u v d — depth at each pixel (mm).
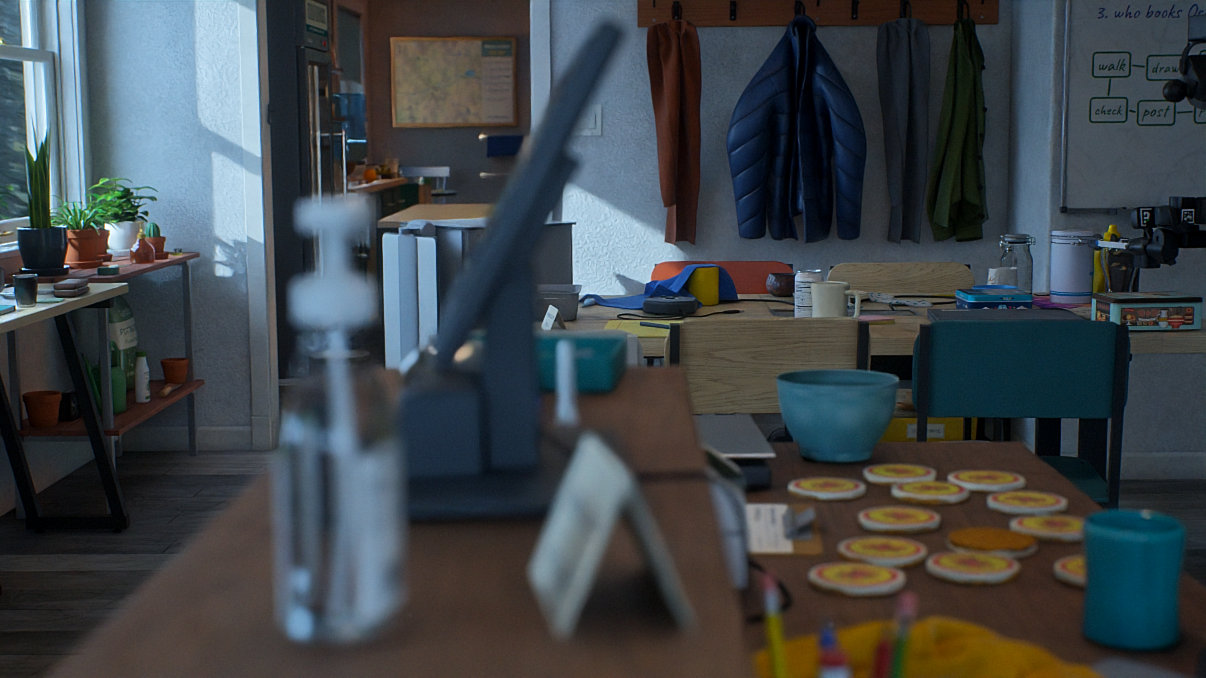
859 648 1264
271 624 700
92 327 6065
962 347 3281
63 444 5747
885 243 6088
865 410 2127
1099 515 1439
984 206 5908
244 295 6137
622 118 6042
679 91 5905
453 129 12748
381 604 676
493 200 12813
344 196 7470
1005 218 6072
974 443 2296
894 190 5930
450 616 709
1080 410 3290
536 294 941
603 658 652
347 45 11726
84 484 5626
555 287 4039
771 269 4744
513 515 894
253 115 6038
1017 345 3270
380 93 12720
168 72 6039
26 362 5397
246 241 6096
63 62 5880
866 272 4662
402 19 12649
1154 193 5465
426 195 11340
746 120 5835
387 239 5552
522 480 930
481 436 933
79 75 5891
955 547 1716
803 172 5860
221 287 6134
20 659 3766
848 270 4660
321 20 7222
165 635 686
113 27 6021
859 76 6014
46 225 5088
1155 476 5586
